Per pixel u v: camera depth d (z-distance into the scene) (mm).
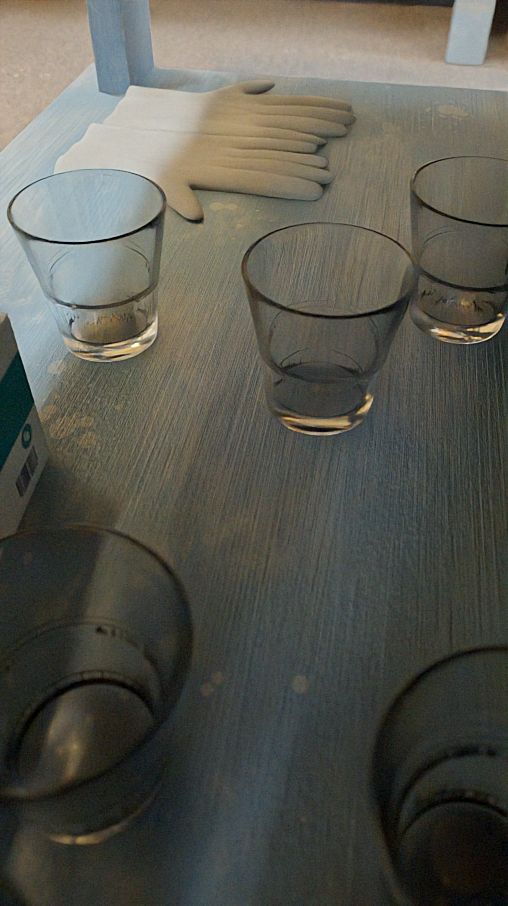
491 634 309
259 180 589
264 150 633
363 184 609
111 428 398
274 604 319
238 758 272
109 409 409
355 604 319
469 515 355
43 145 662
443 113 721
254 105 707
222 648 304
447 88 770
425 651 303
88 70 804
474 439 393
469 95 756
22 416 342
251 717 283
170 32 1883
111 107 728
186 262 520
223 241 541
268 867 246
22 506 350
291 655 302
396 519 353
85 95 751
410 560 336
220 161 615
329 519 353
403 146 664
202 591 324
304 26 1926
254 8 2045
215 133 669
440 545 342
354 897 240
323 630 310
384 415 406
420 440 392
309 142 659
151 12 2012
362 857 248
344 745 275
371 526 350
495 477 373
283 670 297
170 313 475
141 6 748
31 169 626
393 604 319
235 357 443
